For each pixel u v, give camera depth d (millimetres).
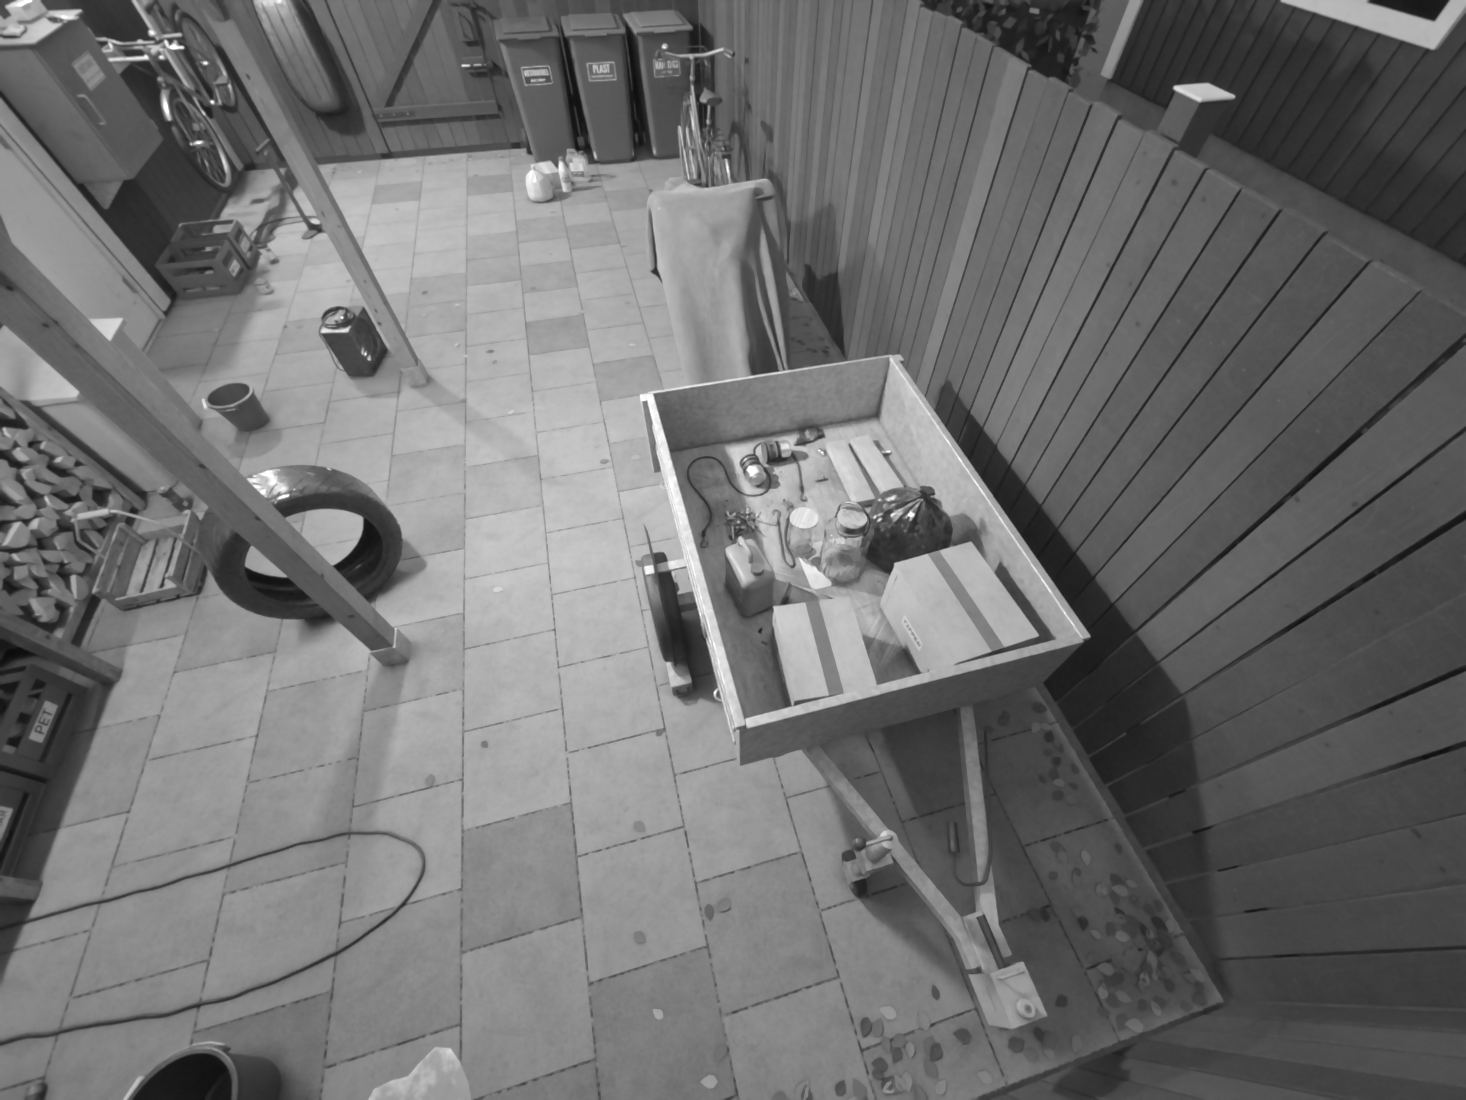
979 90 2091
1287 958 1645
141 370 3028
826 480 2517
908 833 2169
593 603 2729
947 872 2095
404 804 2198
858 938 1974
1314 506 1339
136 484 3028
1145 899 2056
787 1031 1827
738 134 4965
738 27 4397
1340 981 1513
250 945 1933
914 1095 1745
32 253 3167
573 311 4138
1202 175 1427
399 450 3297
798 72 3536
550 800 2216
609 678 2510
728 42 4705
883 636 2076
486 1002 1856
